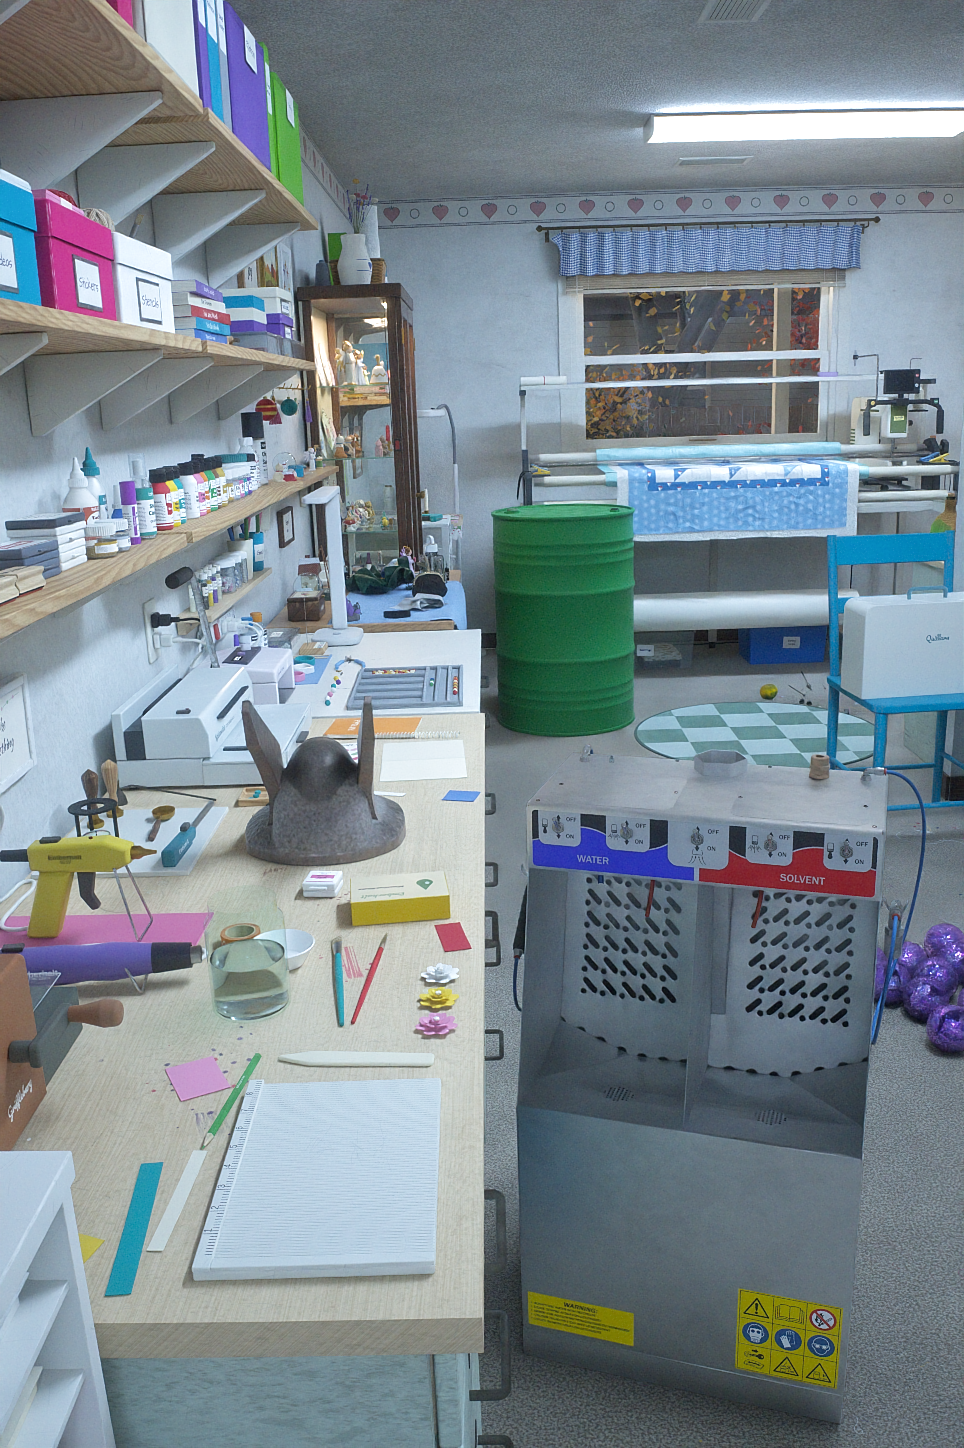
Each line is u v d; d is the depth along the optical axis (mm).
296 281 4057
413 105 4071
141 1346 781
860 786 1565
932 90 4034
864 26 3293
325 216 4866
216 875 1532
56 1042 983
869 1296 1783
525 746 4712
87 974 1218
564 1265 1633
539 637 4742
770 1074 1794
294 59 3458
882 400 5500
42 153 1544
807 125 4325
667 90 3975
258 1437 827
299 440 4029
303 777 1549
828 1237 1485
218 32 1817
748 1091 1633
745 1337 1566
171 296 1623
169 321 1613
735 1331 1569
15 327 1115
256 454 2795
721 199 5959
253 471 2699
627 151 4979
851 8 3131
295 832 1547
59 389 1627
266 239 2709
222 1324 776
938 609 3397
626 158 5129
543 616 4712
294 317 3883
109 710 1954
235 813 1764
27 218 1108
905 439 6278
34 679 1635
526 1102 1609
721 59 3610
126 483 1684
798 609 5561
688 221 5990
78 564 1497
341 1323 775
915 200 5953
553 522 4599
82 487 1670
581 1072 1693
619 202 5966
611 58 3570
